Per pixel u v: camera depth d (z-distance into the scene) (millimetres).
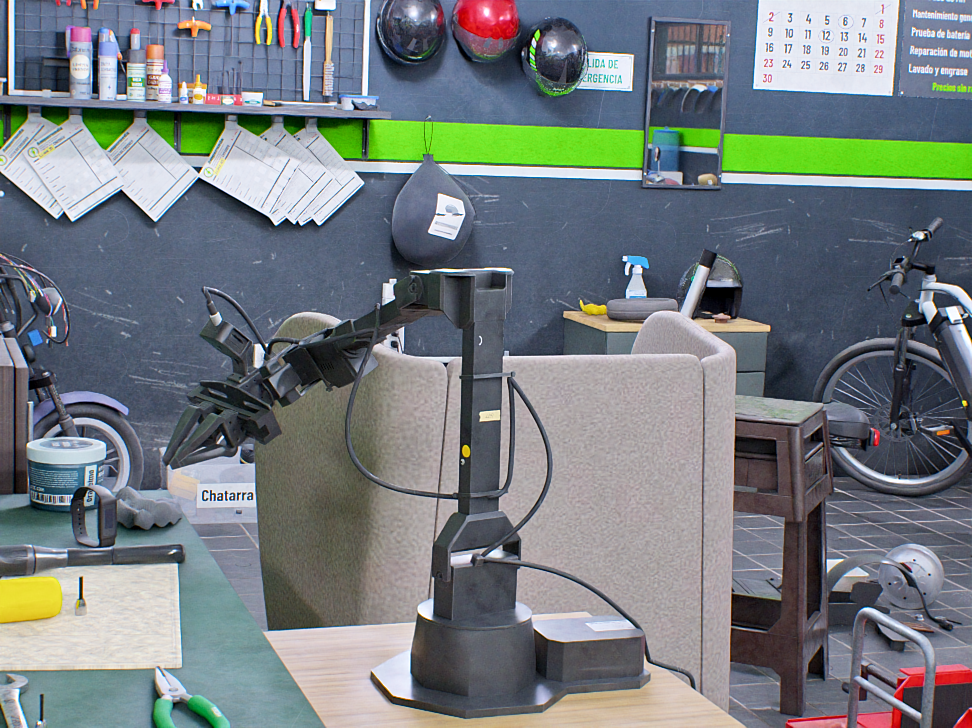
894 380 6855
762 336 6146
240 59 5851
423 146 6099
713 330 6079
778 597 4721
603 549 2847
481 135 6162
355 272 6088
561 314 6360
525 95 6193
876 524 6037
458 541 1811
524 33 6157
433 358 6204
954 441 6987
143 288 5860
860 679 3279
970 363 5869
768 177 6547
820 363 6737
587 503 2823
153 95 5637
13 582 1619
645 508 2865
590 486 2820
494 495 1834
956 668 3383
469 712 1760
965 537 5897
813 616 4196
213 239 5911
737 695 4158
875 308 6779
